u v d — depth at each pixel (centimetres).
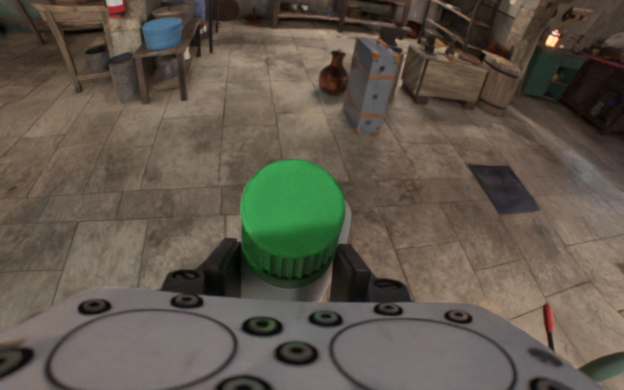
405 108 296.6
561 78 407.0
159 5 283.0
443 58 280.8
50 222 156.6
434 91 298.8
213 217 177.5
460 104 323.7
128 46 242.3
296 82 306.3
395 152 241.7
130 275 143.9
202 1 397.4
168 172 198.5
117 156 204.1
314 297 14.3
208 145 222.0
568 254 186.8
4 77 279.7
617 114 347.4
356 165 224.4
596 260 185.4
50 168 187.6
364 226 185.9
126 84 241.6
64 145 206.9
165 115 244.8
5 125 217.8
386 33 261.1
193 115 247.7
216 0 370.5
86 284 134.7
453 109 314.6
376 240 179.6
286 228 8.6
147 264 150.1
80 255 145.4
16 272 130.8
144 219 169.7
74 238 152.0
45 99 254.3
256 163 213.8
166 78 260.5
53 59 327.1
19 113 232.9
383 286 9.7
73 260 142.4
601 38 396.3
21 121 224.4
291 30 435.8
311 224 8.7
